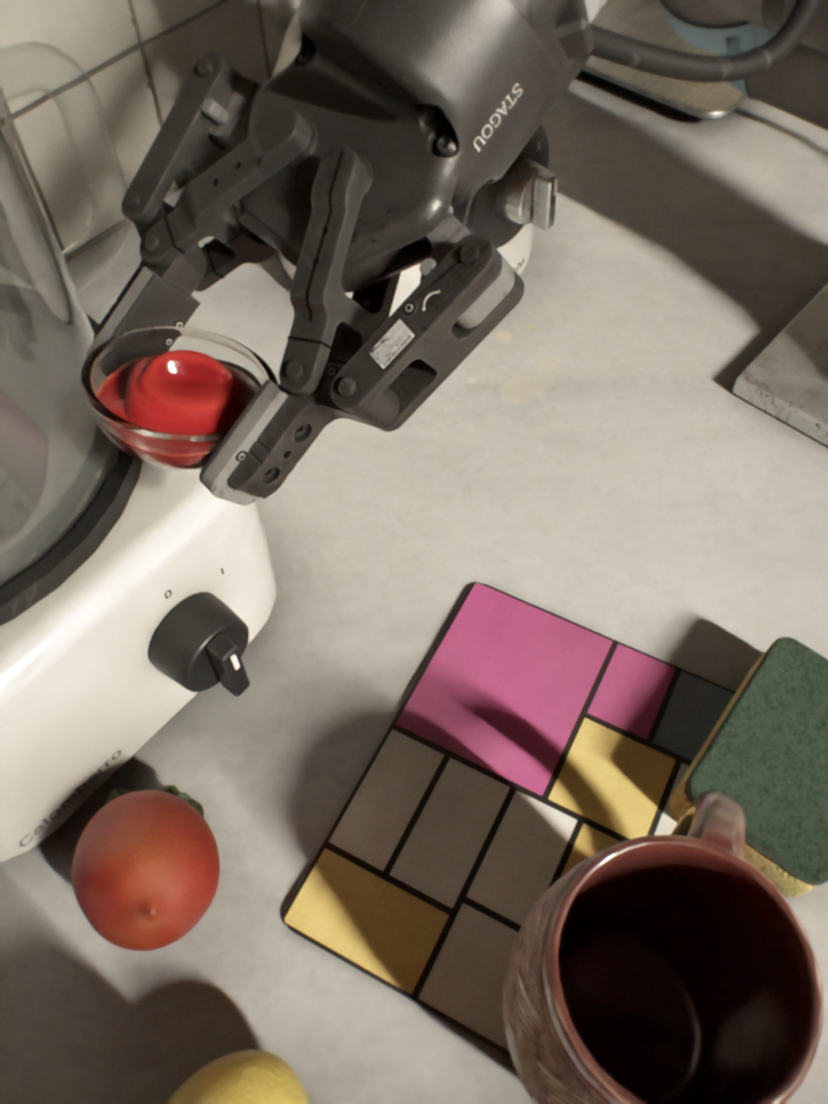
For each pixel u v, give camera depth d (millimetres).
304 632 471
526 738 436
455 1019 372
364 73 262
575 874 283
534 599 481
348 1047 369
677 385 562
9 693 328
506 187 518
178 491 365
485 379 566
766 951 306
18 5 516
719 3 336
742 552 496
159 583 362
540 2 244
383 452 535
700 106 690
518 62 250
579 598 481
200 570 380
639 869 327
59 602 338
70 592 340
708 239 636
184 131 300
